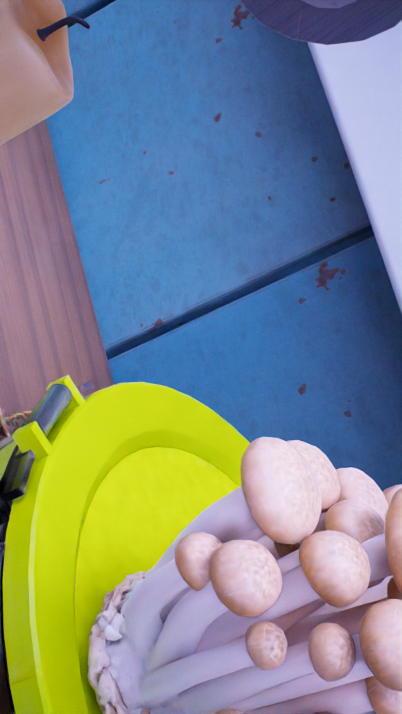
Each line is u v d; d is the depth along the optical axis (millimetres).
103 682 260
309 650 227
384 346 501
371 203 461
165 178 558
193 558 231
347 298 511
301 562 232
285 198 530
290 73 538
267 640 225
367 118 467
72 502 286
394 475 491
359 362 504
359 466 498
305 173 528
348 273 512
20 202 538
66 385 305
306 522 234
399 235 454
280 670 233
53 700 252
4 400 474
